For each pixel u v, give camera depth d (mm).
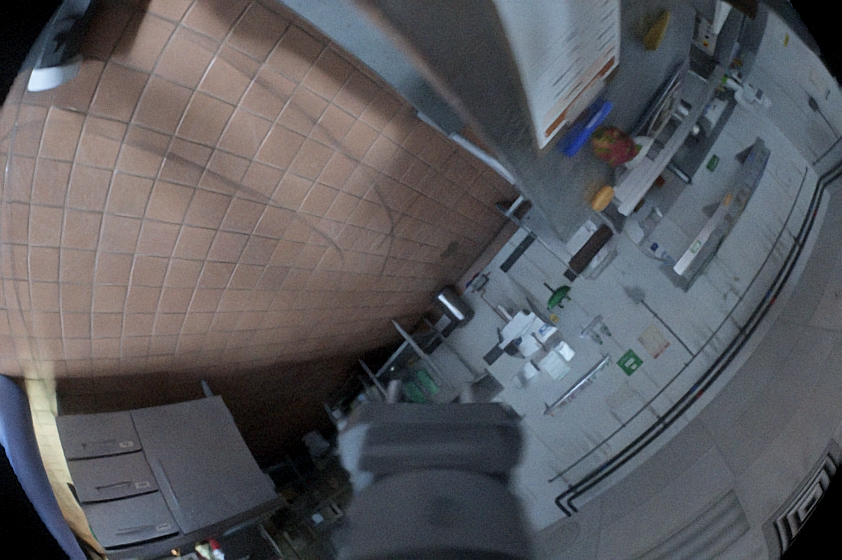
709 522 1029
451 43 215
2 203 313
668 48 502
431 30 195
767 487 770
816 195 1505
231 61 750
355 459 190
